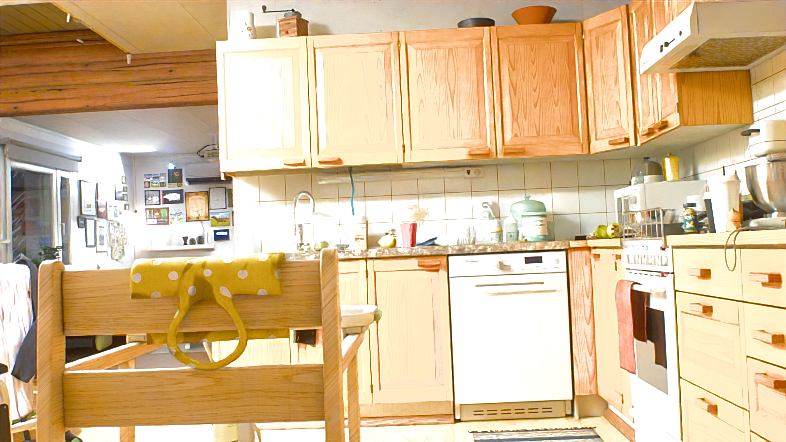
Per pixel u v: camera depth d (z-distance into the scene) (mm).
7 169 6835
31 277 3675
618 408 3352
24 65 5710
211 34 5274
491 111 4087
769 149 2104
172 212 9914
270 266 1034
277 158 4117
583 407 3817
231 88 4144
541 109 4078
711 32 2566
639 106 3718
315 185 4405
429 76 4105
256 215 4410
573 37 4094
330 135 4112
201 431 3871
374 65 4118
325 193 4401
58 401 1045
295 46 4136
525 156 4070
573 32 4085
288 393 1046
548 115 4075
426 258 3808
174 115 7246
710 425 2263
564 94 4076
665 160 3787
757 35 2608
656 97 3440
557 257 3781
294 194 4407
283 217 4405
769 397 1853
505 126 4088
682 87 3160
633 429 3343
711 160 3636
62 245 7403
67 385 1057
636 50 3726
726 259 2086
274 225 4405
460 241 3893
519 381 3769
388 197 4388
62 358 1063
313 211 4145
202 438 3719
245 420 1046
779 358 1789
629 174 4344
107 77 5670
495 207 4364
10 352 3505
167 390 1052
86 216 8517
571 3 4391
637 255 2911
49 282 1045
